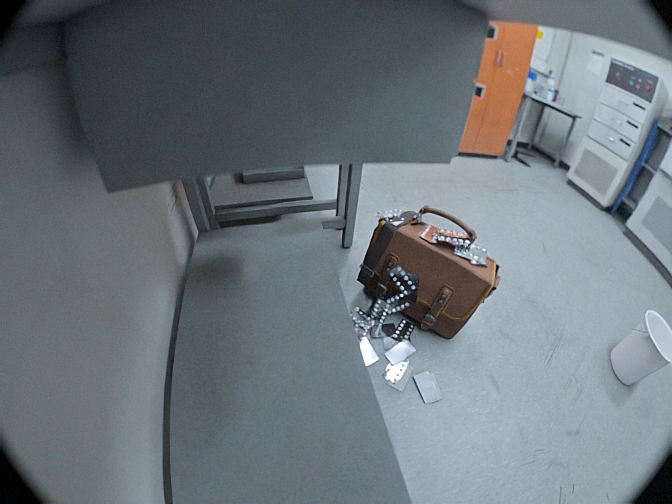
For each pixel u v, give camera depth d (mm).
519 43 1420
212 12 189
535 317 855
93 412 223
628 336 594
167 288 623
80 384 219
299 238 872
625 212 1779
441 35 258
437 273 684
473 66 295
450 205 1460
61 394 174
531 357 719
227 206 1011
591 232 1429
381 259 793
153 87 224
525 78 1661
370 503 317
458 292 659
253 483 331
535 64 2035
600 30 110
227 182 1146
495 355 739
